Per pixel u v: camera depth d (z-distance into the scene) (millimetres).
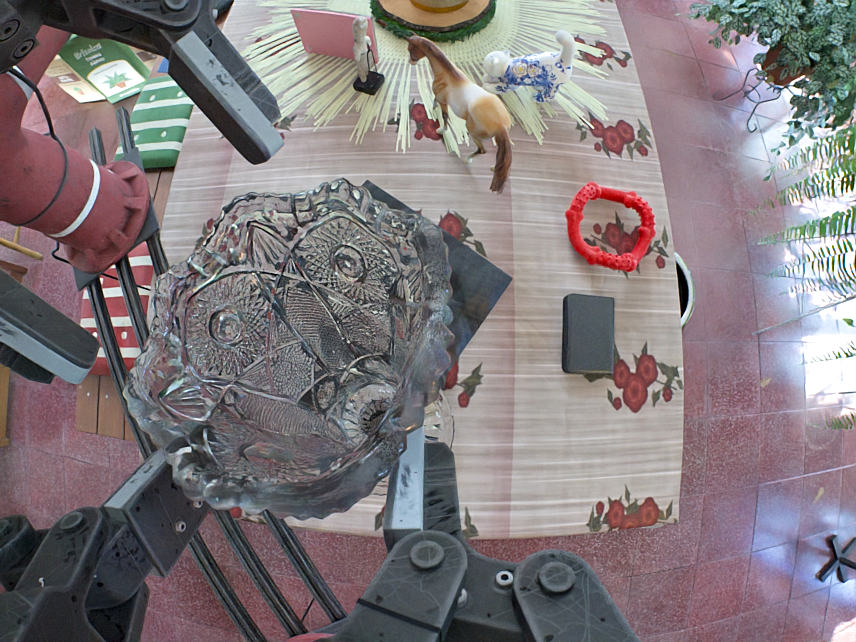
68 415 1227
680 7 1540
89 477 1188
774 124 1421
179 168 545
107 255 491
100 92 1357
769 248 1315
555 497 469
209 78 71
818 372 1229
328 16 485
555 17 594
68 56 1100
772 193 1357
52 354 65
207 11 67
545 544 1158
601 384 493
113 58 1213
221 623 1106
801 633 1042
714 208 1341
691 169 1368
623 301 510
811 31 807
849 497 1136
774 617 1066
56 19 56
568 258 520
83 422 787
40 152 326
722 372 1239
